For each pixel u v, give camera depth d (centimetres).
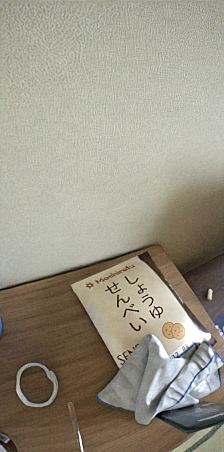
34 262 31.5
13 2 7.0
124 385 21.1
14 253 27.5
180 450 48.4
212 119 23.8
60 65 12.4
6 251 26.4
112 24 10.9
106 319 28.4
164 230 43.7
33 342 26.7
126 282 33.7
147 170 26.8
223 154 31.5
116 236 36.5
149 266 37.6
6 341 25.8
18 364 23.6
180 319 29.1
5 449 12.1
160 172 28.2
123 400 20.0
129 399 20.1
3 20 7.7
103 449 16.2
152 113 19.8
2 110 13.2
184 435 17.9
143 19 11.0
